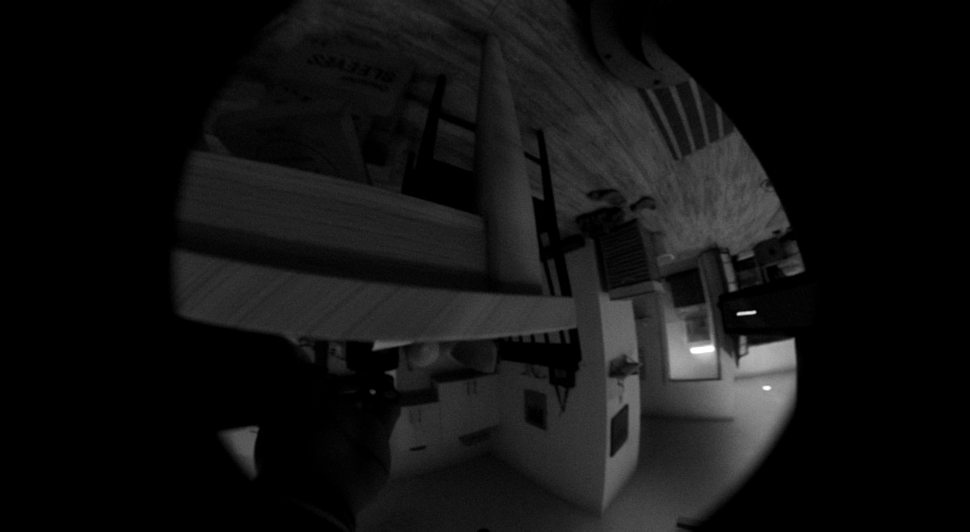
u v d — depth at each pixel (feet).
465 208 1.624
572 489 4.268
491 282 0.587
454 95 1.917
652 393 8.762
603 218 4.533
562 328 0.541
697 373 10.910
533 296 0.503
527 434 6.338
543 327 0.494
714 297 7.198
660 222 5.019
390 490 4.548
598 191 3.779
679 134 2.166
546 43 1.371
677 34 0.682
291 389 0.199
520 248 0.634
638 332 10.363
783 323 0.391
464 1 0.990
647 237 5.204
